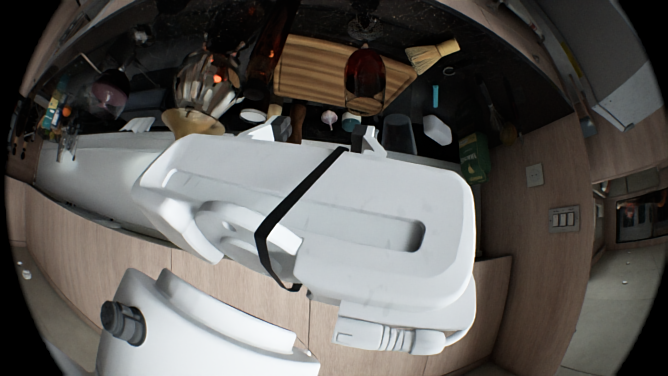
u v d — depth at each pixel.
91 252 0.344
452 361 0.521
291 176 0.099
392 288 0.064
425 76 0.462
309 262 0.070
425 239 0.076
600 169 0.872
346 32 0.354
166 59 0.363
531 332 0.416
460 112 0.597
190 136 0.128
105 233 0.380
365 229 0.083
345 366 0.467
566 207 0.416
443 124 0.673
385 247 0.077
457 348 0.533
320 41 0.374
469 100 0.521
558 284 0.384
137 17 0.188
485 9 0.344
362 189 0.094
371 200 0.090
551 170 0.498
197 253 0.096
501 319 0.584
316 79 0.498
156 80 0.437
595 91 0.279
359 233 0.081
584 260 0.302
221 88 0.331
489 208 0.825
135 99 0.451
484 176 0.684
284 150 0.113
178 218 0.076
